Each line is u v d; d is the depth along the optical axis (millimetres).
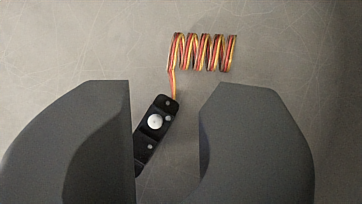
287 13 337
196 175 340
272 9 338
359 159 333
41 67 348
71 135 241
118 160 260
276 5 337
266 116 249
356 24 334
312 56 335
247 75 338
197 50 328
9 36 350
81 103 261
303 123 335
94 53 345
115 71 344
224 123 245
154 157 342
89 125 246
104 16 345
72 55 346
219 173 222
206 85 340
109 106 258
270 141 235
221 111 252
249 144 233
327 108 334
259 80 338
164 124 314
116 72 344
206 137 239
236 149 231
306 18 336
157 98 322
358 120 333
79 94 267
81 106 259
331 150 334
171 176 341
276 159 226
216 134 238
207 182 219
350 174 333
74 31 346
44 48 348
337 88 334
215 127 242
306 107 335
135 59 343
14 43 349
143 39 343
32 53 348
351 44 334
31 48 348
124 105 266
